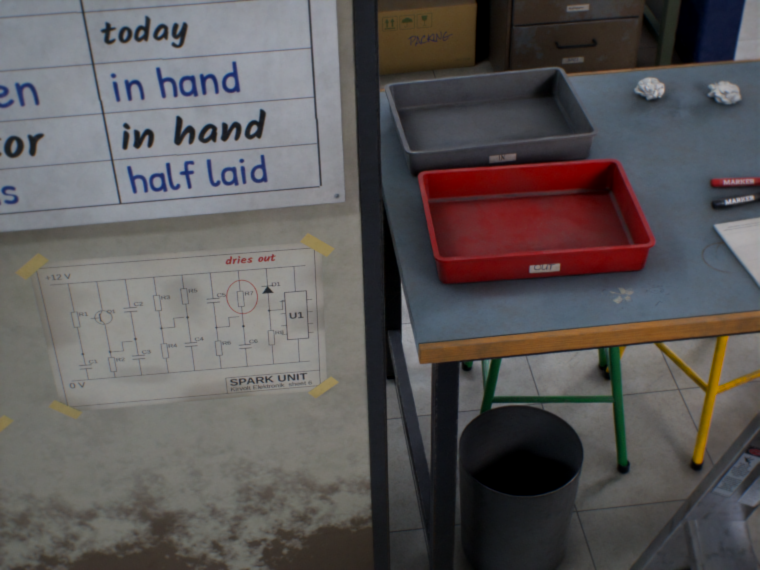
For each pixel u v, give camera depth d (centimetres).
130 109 156.4
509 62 386.1
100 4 146.8
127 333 181.6
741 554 180.8
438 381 193.2
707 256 200.5
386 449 204.3
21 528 206.0
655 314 189.3
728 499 183.1
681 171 220.2
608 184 215.2
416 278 197.6
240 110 158.5
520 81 239.1
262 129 160.7
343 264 178.4
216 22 150.2
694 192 215.0
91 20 148.0
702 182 217.3
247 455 201.5
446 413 198.1
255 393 192.6
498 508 227.4
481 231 206.8
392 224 209.4
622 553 247.3
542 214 210.3
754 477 179.7
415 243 205.0
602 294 193.4
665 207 211.6
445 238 205.5
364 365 191.8
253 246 174.3
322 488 208.9
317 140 162.8
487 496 227.0
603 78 247.2
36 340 180.4
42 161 159.7
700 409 278.9
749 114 235.1
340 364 191.0
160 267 174.5
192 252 173.5
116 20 148.4
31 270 172.0
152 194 165.1
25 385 185.7
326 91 158.2
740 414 277.4
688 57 396.5
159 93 155.4
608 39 382.5
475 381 287.8
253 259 175.7
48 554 211.1
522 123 233.8
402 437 274.0
